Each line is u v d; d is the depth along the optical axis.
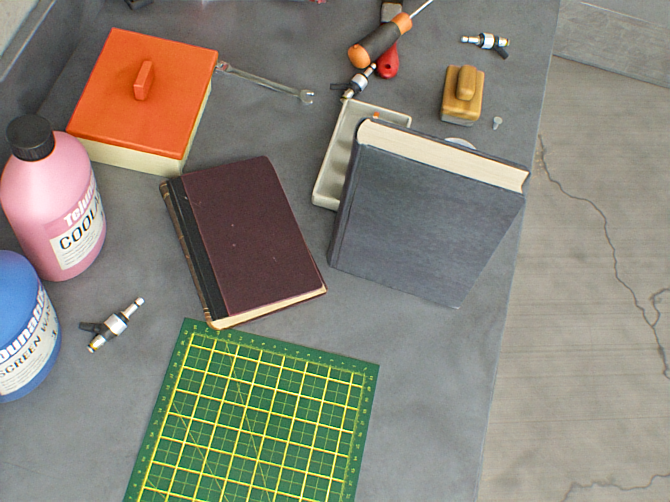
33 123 0.691
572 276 1.983
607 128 2.245
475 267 0.792
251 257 0.846
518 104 1.043
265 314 0.841
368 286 0.880
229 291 0.823
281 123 0.978
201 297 0.818
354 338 0.846
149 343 0.815
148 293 0.843
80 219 0.770
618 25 2.201
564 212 2.079
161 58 0.926
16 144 0.678
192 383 0.797
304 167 0.950
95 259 0.855
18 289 0.671
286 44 1.045
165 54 0.930
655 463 1.764
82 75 0.977
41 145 0.683
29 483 0.733
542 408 1.796
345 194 0.755
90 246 0.821
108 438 0.762
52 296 0.828
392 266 0.839
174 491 0.742
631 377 1.863
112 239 0.869
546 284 1.962
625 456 1.763
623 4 2.140
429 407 0.818
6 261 0.675
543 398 1.809
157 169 0.907
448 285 0.838
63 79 0.971
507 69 1.072
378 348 0.844
